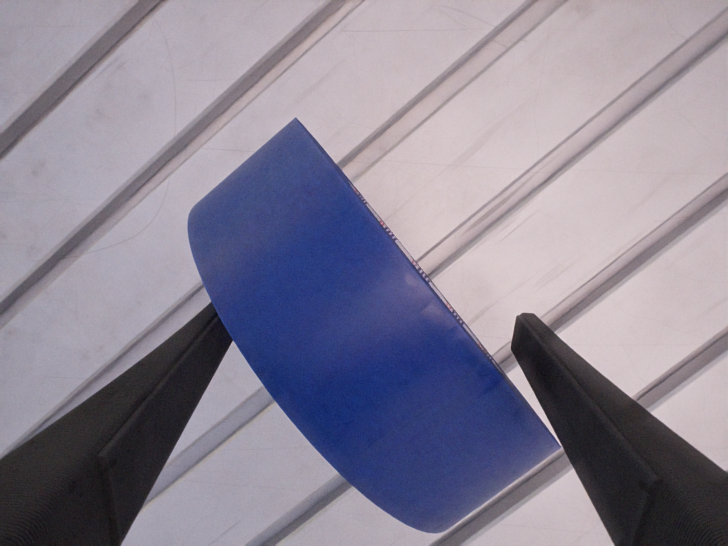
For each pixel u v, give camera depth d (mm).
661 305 201
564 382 86
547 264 201
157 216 205
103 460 58
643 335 202
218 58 197
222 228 103
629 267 207
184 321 222
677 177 195
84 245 220
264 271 93
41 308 212
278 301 91
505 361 215
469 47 192
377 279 87
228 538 221
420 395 88
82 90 200
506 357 218
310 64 195
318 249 90
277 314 90
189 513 220
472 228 212
